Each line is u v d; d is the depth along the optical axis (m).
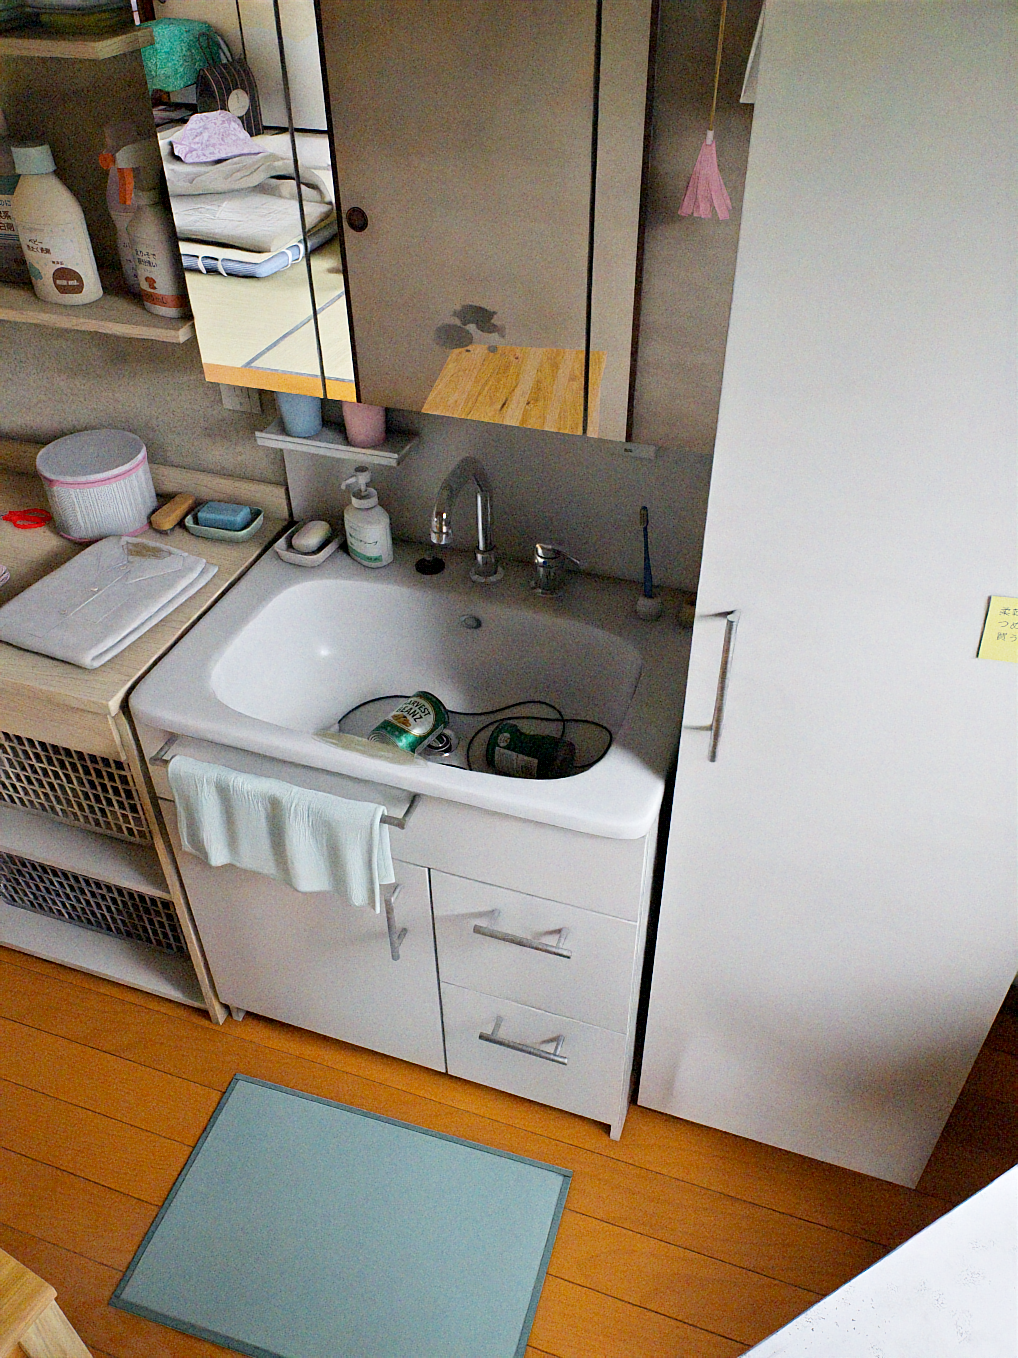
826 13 0.802
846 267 0.904
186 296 1.489
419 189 1.256
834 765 1.227
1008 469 0.961
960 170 0.834
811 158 0.863
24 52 1.253
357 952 1.683
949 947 1.341
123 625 1.555
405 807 1.430
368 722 1.678
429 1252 1.665
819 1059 1.562
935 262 0.879
